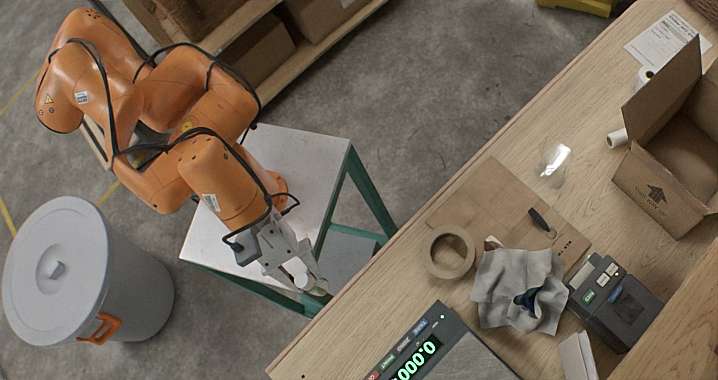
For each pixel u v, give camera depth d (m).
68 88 0.613
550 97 1.153
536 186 1.089
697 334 0.542
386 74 2.219
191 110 0.757
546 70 2.222
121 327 1.608
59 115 0.632
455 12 2.320
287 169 1.063
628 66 1.179
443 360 0.905
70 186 2.080
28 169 2.113
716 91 1.001
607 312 0.905
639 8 1.233
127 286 1.559
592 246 1.051
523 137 1.123
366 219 2.023
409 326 1.005
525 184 1.090
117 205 2.049
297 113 2.166
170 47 0.765
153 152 2.123
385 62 2.238
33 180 2.094
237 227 0.690
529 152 1.112
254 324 1.901
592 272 0.936
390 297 1.021
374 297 1.021
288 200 1.043
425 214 1.071
